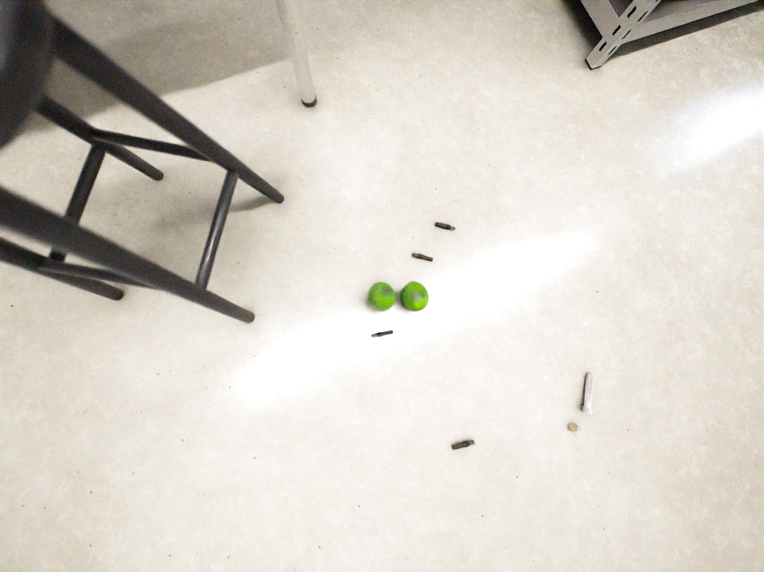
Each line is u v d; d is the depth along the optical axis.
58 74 0.674
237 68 0.705
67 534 0.521
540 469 0.587
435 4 0.773
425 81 0.729
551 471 0.588
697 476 0.603
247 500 0.547
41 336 0.575
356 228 0.652
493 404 0.604
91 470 0.541
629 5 0.639
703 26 0.814
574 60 0.768
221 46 0.713
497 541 0.560
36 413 0.552
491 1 0.785
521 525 0.567
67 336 0.578
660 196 0.712
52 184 0.629
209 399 0.574
